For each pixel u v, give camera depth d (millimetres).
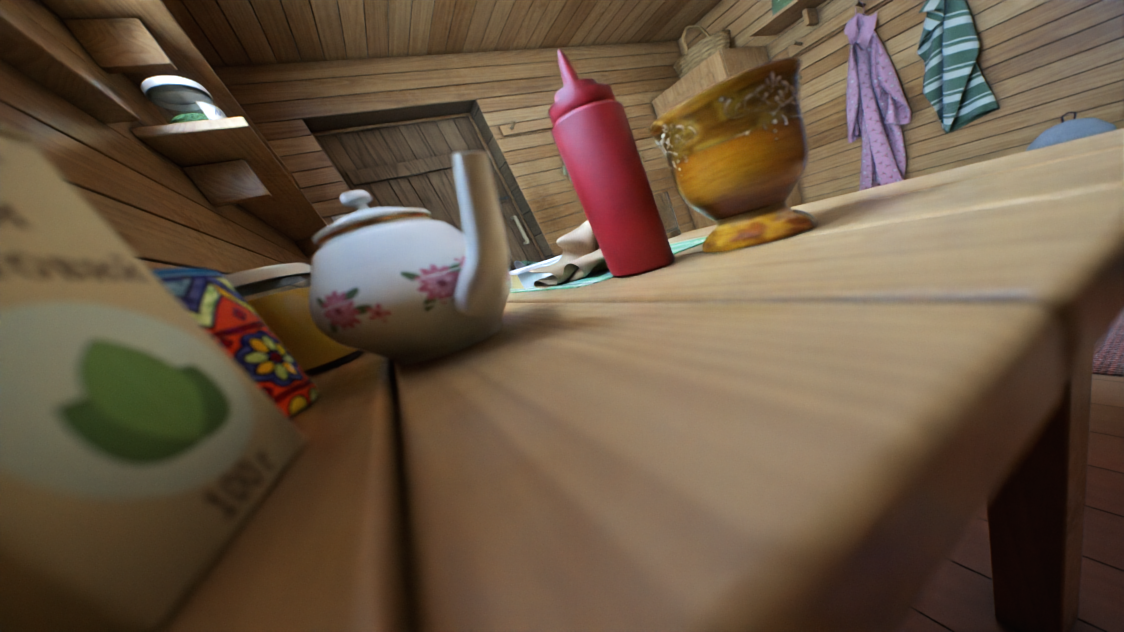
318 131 1737
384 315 163
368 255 166
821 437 51
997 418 55
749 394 67
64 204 85
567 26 1901
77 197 90
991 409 53
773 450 52
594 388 92
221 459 82
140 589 54
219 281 159
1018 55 1440
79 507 53
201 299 145
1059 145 260
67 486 53
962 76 1512
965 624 450
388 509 71
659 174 2501
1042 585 377
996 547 393
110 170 377
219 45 1349
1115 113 1345
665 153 250
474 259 148
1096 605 431
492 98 1942
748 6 2032
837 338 78
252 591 56
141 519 59
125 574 53
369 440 105
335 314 167
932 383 55
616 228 260
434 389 137
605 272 355
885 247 137
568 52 2105
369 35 1532
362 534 62
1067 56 1357
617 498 52
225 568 64
